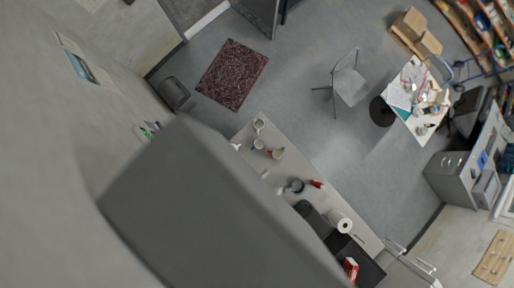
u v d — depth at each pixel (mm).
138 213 445
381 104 2520
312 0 2616
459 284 1299
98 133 725
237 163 649
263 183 823
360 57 2571
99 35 1459
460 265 1472
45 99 522
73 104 680
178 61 2568
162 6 1773
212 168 451
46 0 802
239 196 448
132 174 450
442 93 1733
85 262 313
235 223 445
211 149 459
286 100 2540
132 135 1004
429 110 1620
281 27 2591
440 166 2195
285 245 442
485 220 1546
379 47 2581
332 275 439
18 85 407
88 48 1298
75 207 395
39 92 506
